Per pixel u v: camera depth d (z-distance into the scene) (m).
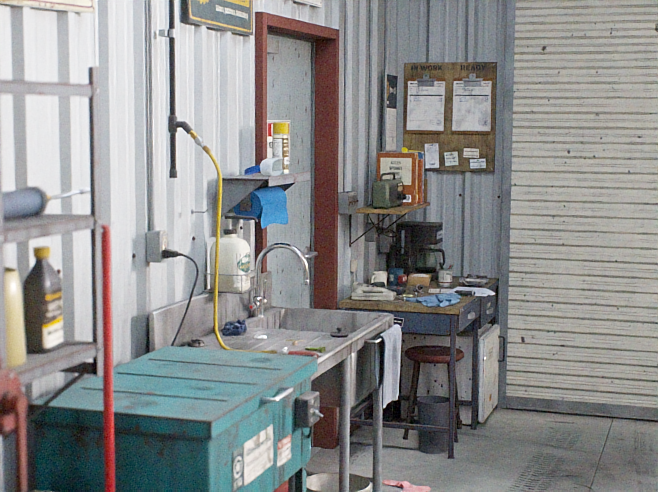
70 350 2.620
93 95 2.630
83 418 2.945
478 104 6.575
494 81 6.547
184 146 4.112
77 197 3.375
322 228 5.725
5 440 3.125
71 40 3.310
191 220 4.192
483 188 6.672
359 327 4.682
